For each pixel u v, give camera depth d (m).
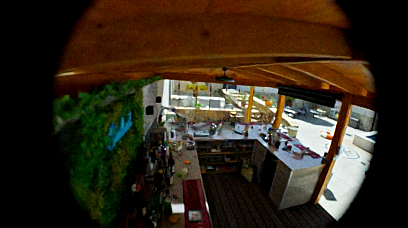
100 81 1.170
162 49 0.539
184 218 1.320
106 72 1.195
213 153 3.287
